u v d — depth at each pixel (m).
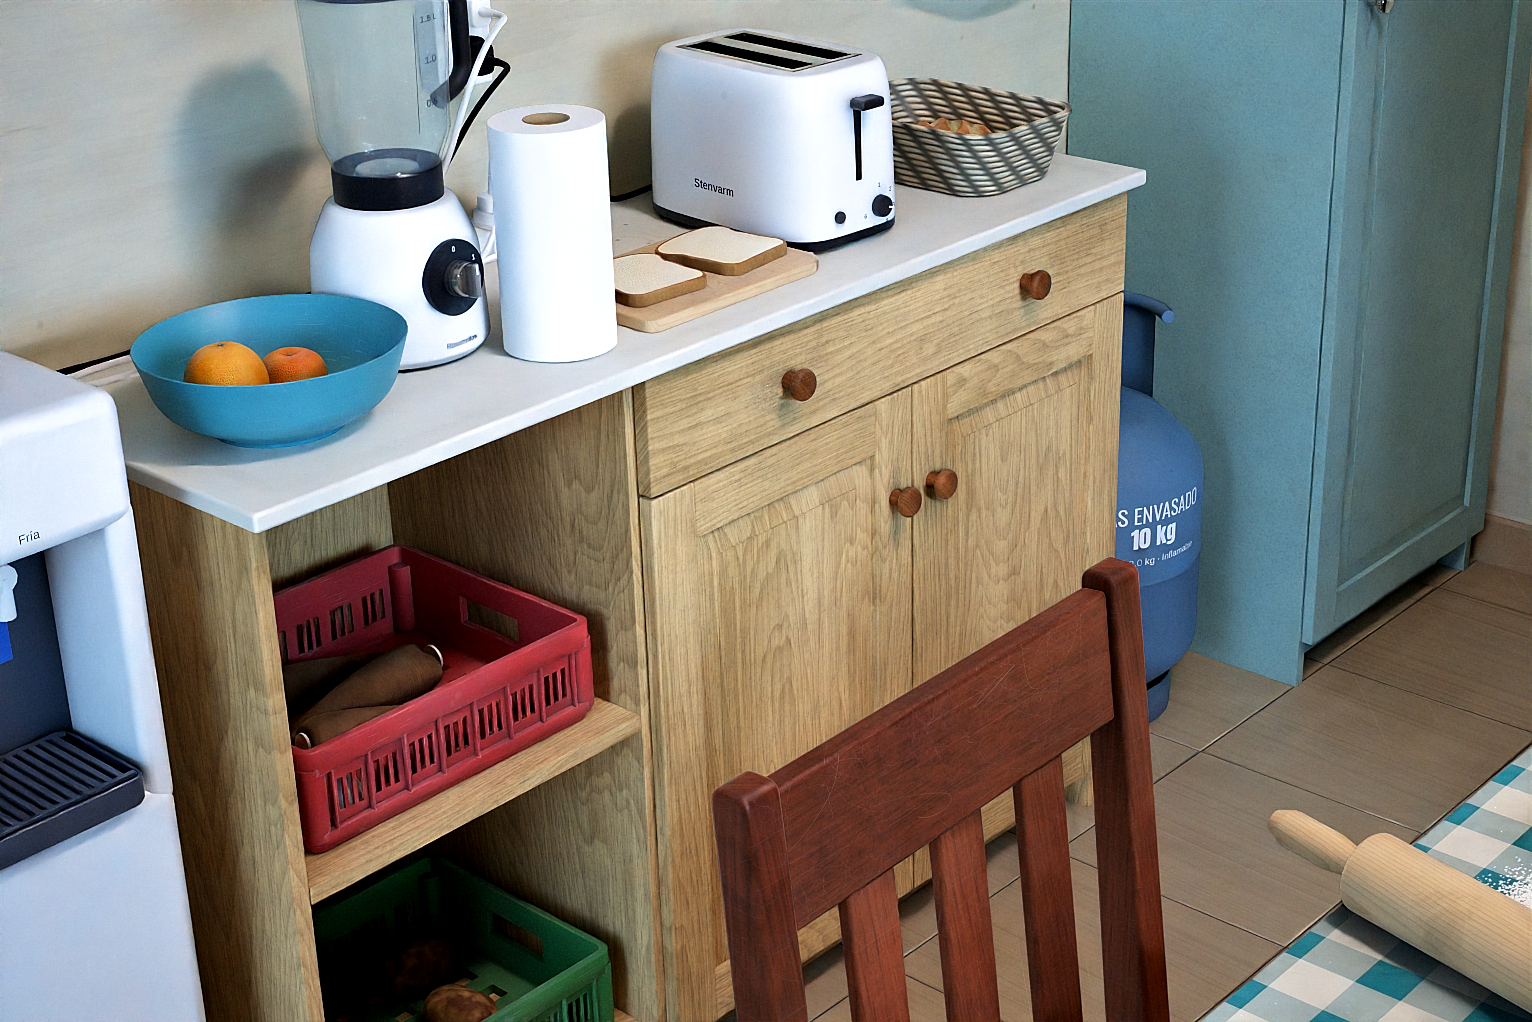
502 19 2.410
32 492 1.850
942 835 1.425
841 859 1.347
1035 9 3.264
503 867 2.676
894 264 2.492
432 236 2.203
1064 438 2.840
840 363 2.481
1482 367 3.576
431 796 2.275
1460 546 3.750
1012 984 2.781
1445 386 3.502
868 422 2.542
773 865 1.294
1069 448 2.853
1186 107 3.241
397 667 2.410
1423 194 3.295
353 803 2.203
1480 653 3.504
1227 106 3.197
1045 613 1.488
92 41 2.199
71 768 1.991
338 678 2.446
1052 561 2.889
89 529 1.901
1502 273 3.543
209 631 2.076
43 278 2.224
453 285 2.204
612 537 2.358
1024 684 1.458
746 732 2.525
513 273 2.222
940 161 2.697
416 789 2.247
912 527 2.653
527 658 2.314
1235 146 3.208
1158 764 3.236
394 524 2.608
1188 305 3.342
